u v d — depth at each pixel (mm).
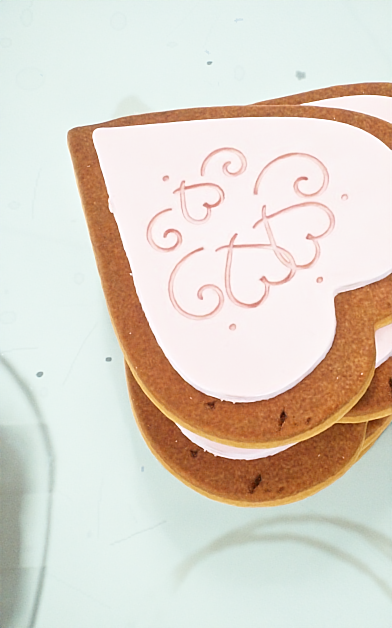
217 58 498
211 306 414
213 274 417
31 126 492
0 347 467
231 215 422
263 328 411
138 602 441
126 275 420
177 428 424
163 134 431
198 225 422
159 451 422
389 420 436
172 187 426
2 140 491
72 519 449
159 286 416
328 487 450
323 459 420
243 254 418
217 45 500
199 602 440
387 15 502
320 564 443
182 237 421
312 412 406
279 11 504
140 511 449
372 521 446
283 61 497
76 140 434
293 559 443
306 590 440
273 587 441
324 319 411
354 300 416
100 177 430
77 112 493
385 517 447
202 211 423
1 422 459
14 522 449
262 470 419
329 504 448
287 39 500
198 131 431
